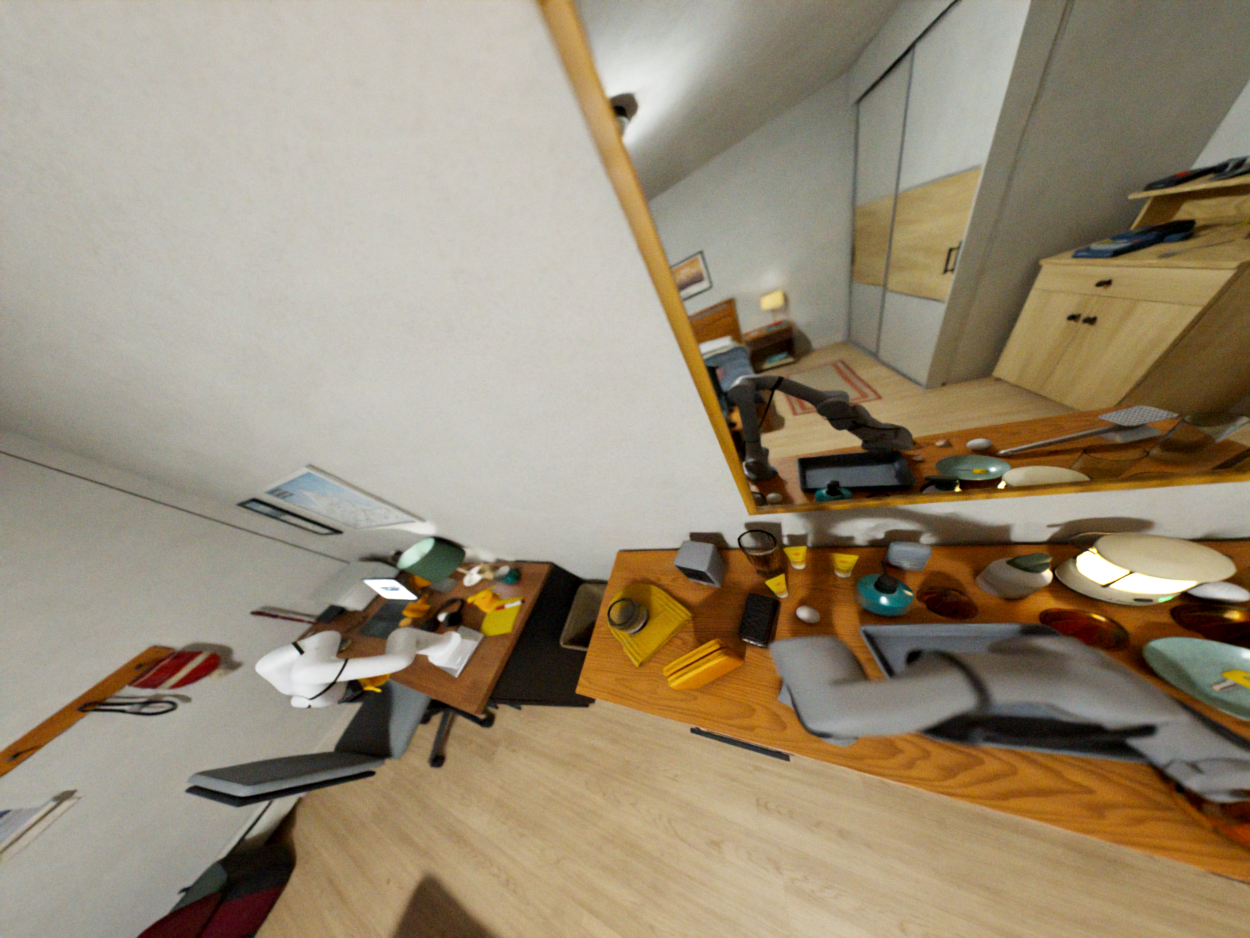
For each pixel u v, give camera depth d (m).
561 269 0.324
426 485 0.874
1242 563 0.441
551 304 0.358
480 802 1.214
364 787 1.462
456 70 0.223
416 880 1.098
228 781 0.881
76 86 0.269
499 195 0.280
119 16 0.230
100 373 0.678
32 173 0.339
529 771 1.232
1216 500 0.421
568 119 0.233
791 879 0.789
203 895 1.228
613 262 0.309
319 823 1.410
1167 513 0.457
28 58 0.260
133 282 0.444
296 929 1.125
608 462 0.611
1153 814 0.325
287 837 1.418
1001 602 0.514
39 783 1.069
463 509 0.984
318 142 0.272
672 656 0.664
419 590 1.542
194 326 0.498
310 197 0.309
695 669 0.485
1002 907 0.656
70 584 1.195
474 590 1.360
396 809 1.322
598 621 0.818
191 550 1.457
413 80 0.231
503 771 1.271
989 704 0.192
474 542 1.293
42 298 0.507
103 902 1.111
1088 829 0.333
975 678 0.199
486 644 1.066
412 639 0.923
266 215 0.332
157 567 1.368
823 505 0.574
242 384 0.613
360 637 1.428
